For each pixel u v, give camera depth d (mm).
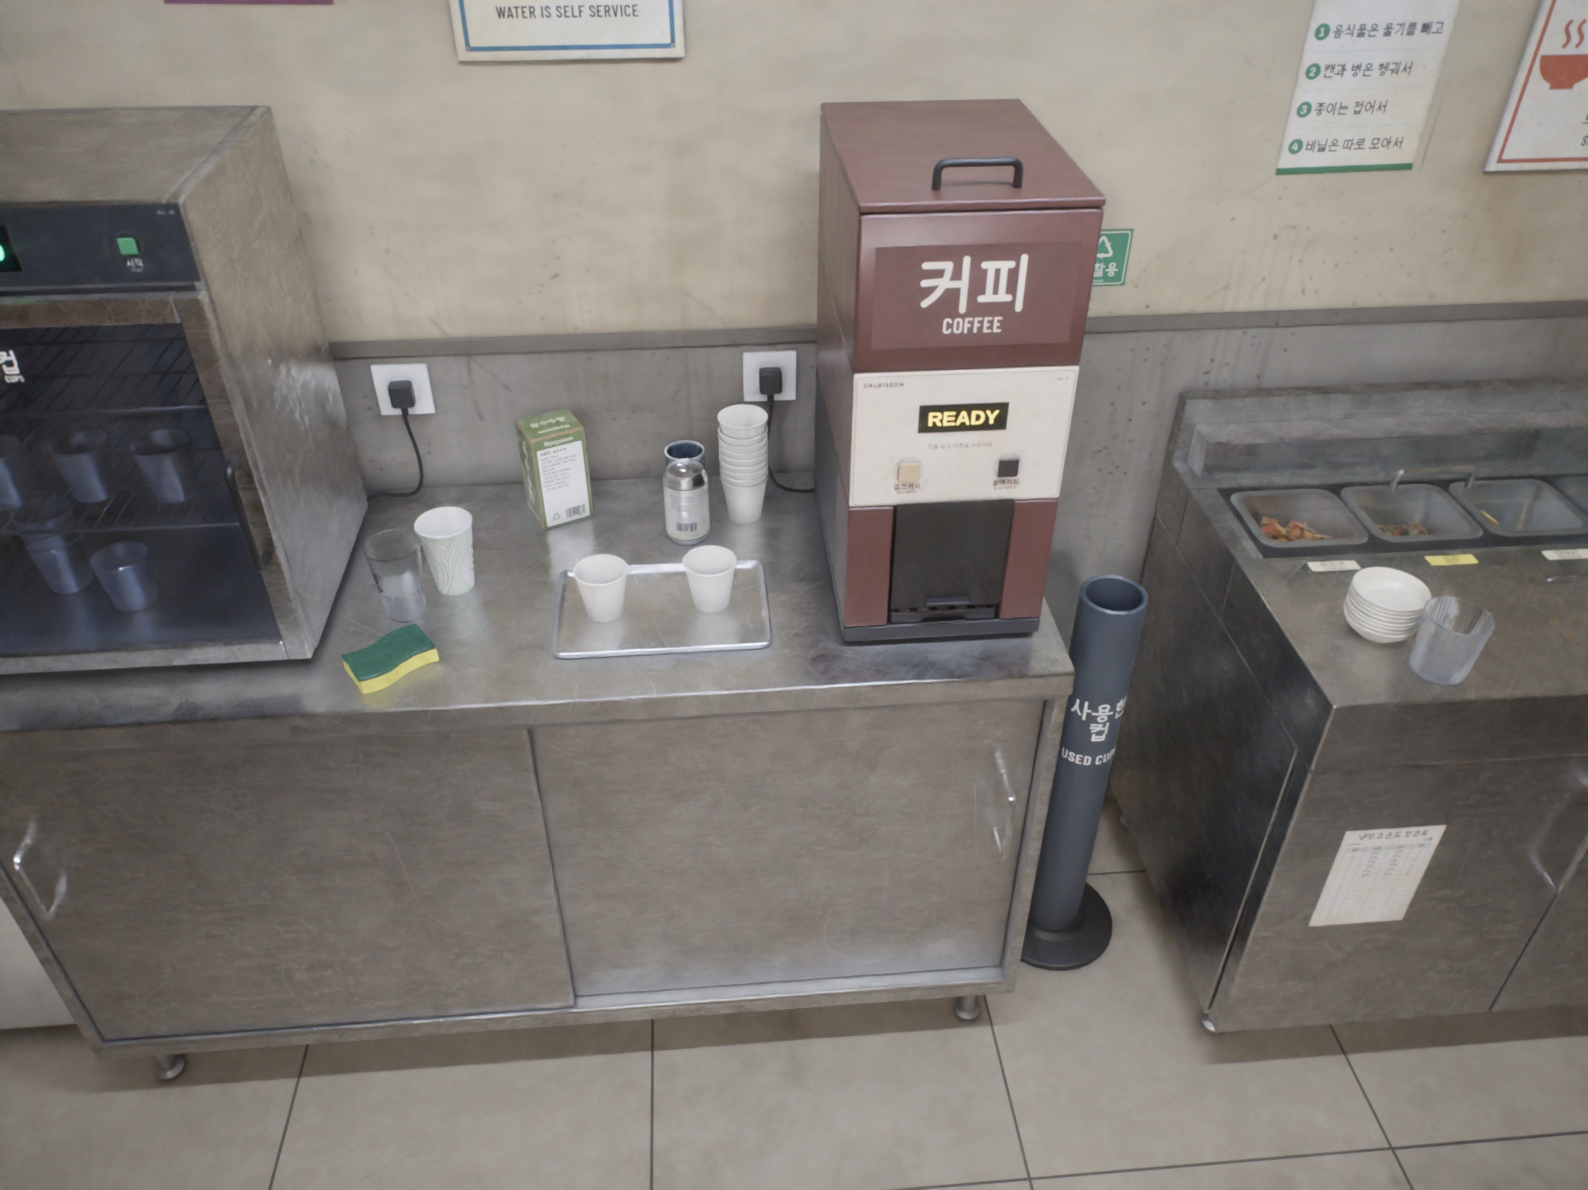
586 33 1599
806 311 1868
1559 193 1859
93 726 1524
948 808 1812
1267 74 1714
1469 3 1680
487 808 1695
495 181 1711
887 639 1668
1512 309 1964
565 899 1860
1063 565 2202
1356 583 1669
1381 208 1849
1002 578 1608
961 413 1445
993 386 1428
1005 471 1494
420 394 1884
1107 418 2025
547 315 1836
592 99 1657
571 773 1702
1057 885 2204
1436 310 1953
